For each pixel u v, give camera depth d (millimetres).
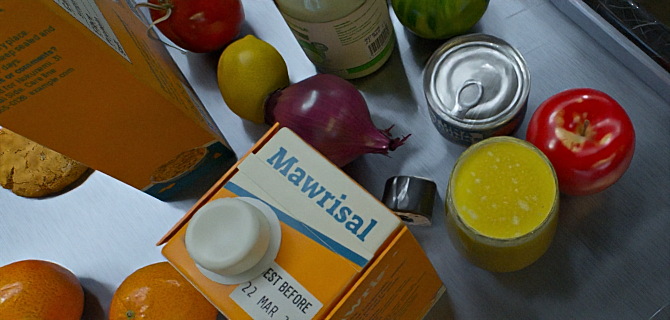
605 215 431
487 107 420
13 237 434
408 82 471
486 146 345
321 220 205
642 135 452
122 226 435
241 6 459
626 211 432
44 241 432
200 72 478
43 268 382
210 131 416
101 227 435
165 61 436
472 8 435
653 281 414
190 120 385
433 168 446
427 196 403
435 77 429
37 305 366
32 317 364
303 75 475
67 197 444
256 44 431
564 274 417
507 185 336
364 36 419
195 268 201
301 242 203
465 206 333
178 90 407
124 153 369
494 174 339
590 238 425
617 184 439
